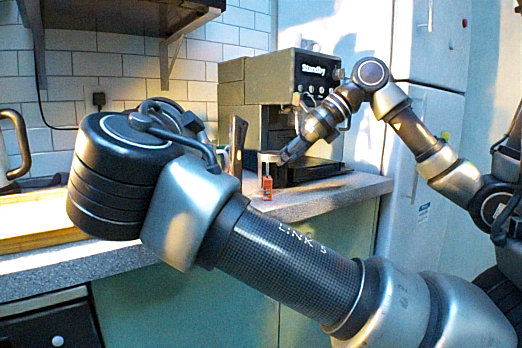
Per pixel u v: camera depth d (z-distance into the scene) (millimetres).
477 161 1189
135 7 610
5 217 455
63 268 346
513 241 168
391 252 927
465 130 1213
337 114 540
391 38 802
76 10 592
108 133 168
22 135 567
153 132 188
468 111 1190
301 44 814
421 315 163
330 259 185
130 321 458
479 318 158
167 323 504
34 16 547
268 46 1196
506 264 184
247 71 835
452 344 154
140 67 906
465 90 1096
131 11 634
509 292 185
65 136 811
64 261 345
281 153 639
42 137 772
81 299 395
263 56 766
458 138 1132
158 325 493
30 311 355
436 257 1251
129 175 168
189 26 727
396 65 798
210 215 166
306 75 716
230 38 1081
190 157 190
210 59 1050
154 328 489
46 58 736
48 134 781
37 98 744
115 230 184
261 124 821
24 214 474
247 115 866
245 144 897
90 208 174
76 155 172
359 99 529
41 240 369
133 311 459
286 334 730
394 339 159
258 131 831
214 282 552
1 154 562
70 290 382
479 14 1077
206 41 1026
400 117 522
